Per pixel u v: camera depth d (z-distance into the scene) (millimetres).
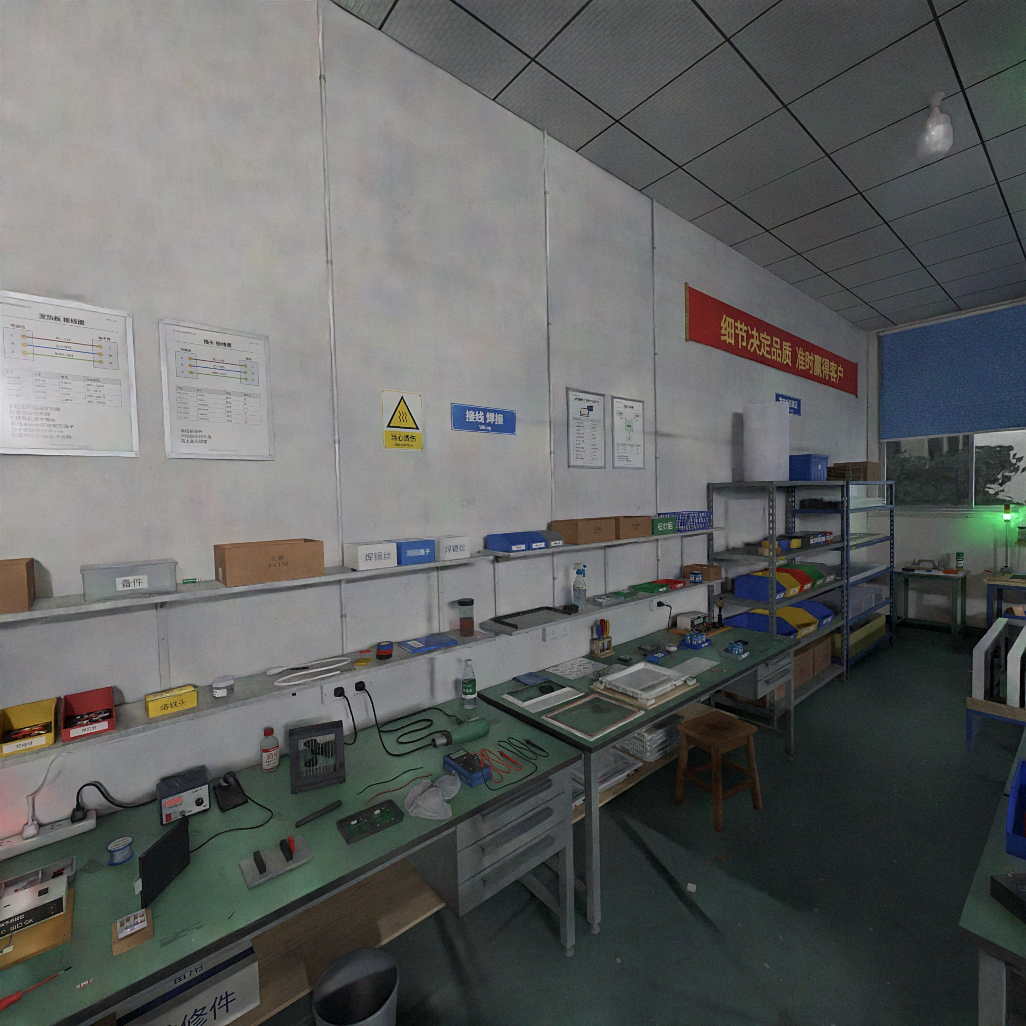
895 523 6199
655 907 2093
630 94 2457
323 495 1974
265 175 1822
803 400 5039
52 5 1452
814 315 5191
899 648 5357
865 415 6320
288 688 1655
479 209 2437
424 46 2169
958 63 2326
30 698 1444
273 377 1850
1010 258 4353
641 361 3294
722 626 3471
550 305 2726
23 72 1415
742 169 3054
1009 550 5435
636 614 3301
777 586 3780
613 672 2531
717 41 2180
